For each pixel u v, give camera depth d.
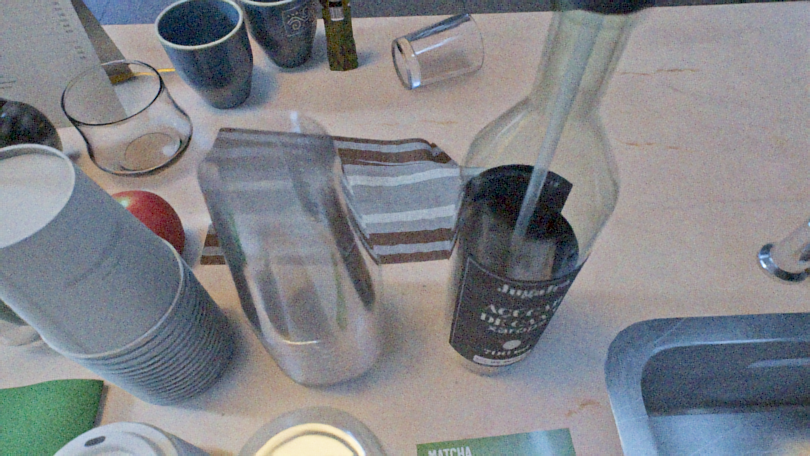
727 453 0.483
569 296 0.397
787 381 0.449
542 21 0.589
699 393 0.466
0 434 0.333
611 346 0.373
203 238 0.428
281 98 0.521
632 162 0.472
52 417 0.332
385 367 0.366
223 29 0.498
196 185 0.459
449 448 0.336
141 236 0.260
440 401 0.353
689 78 0.534
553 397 0.354
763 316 0.386
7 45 0.441
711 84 0.529
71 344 0.258
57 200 0.217
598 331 0.381
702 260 0.414
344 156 0.475
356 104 0.515
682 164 0.470
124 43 0.570
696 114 0.505
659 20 0.589
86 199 0.222
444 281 0.404
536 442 0.338
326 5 0.478
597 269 0.410
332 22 0.494
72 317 0.240
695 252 0.418
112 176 0.465
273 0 0.537
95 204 0.227
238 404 0.353
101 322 0.250
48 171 0.226
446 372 0.364
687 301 0.394
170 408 0.351
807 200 0.447
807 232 0.369
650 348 0.372
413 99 0.519
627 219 0.436
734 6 0.602
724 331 0.379
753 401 0.494
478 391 0.357
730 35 0.573
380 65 0.548
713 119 0.501
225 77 0.467
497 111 0.509
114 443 0.267
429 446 0.336
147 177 0.464
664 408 0.500
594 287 0.401
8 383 0.362
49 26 0.437
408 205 0.440
